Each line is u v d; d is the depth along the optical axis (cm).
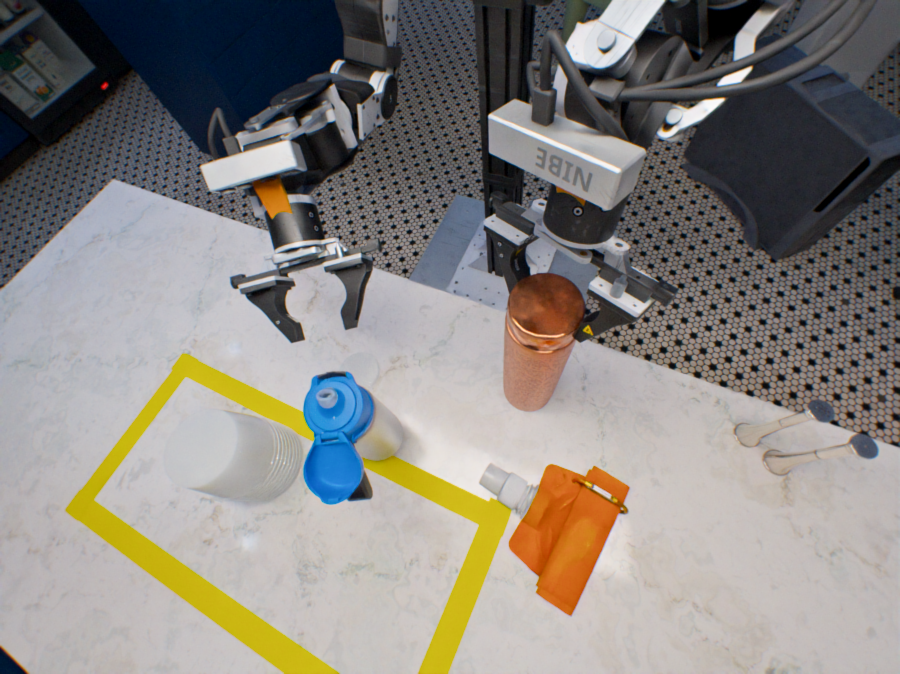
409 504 53.2
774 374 126.5
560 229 28.1
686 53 21.3
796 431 51.9
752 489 49.5
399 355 63.1
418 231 168.5
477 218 107.4
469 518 51.7
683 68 21.8
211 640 48.7
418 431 57.4
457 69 216.1
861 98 109.6
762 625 43.5
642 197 163.5
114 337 70.9
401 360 62.7
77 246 82.4
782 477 49.7
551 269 97.8
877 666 40.9
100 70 230.3
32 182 214.9
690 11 20.7
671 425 54.0
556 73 22.8
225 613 49.8
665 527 48.8
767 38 127.6
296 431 59.4
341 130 49.1
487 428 56.5
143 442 61.3
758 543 46.9
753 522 47.9
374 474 55.4
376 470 55.6
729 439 52.4
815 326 131.8
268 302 42.0
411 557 50.4
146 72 166.3
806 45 165.0
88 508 57.6
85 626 50.8
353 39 50.6
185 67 151.7
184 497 56.9
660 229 155.6
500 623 46.3
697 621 44.4
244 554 52.7
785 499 48.6
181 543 54.1
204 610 50.2
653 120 22.4
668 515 49.3
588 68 20.8
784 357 128.5
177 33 136.9
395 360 62.8
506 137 22.5
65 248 82.6
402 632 47.0
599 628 45.1
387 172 186.4
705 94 18.1
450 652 45.6
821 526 46.9
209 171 35.3
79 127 233.4
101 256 80.3
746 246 148.1
